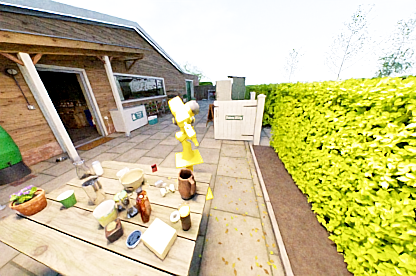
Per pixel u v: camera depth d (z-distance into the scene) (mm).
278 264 965
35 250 560
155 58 6592
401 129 670
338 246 1020
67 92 11584
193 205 744
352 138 964
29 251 557
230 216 1350
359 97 897
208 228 1246
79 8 3093
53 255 540
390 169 688
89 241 587
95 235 611
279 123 2262
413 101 602
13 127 2321
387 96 678
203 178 961
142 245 562
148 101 6161
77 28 3242
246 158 2406
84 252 546
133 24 4801
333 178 1061
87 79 3508
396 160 659
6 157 1990
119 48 3275
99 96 3854
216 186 1769
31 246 576
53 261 520
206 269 962
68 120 5090
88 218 696
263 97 2497
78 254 540
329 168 1160
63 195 776
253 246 1085
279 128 2295
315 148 1287
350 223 951
